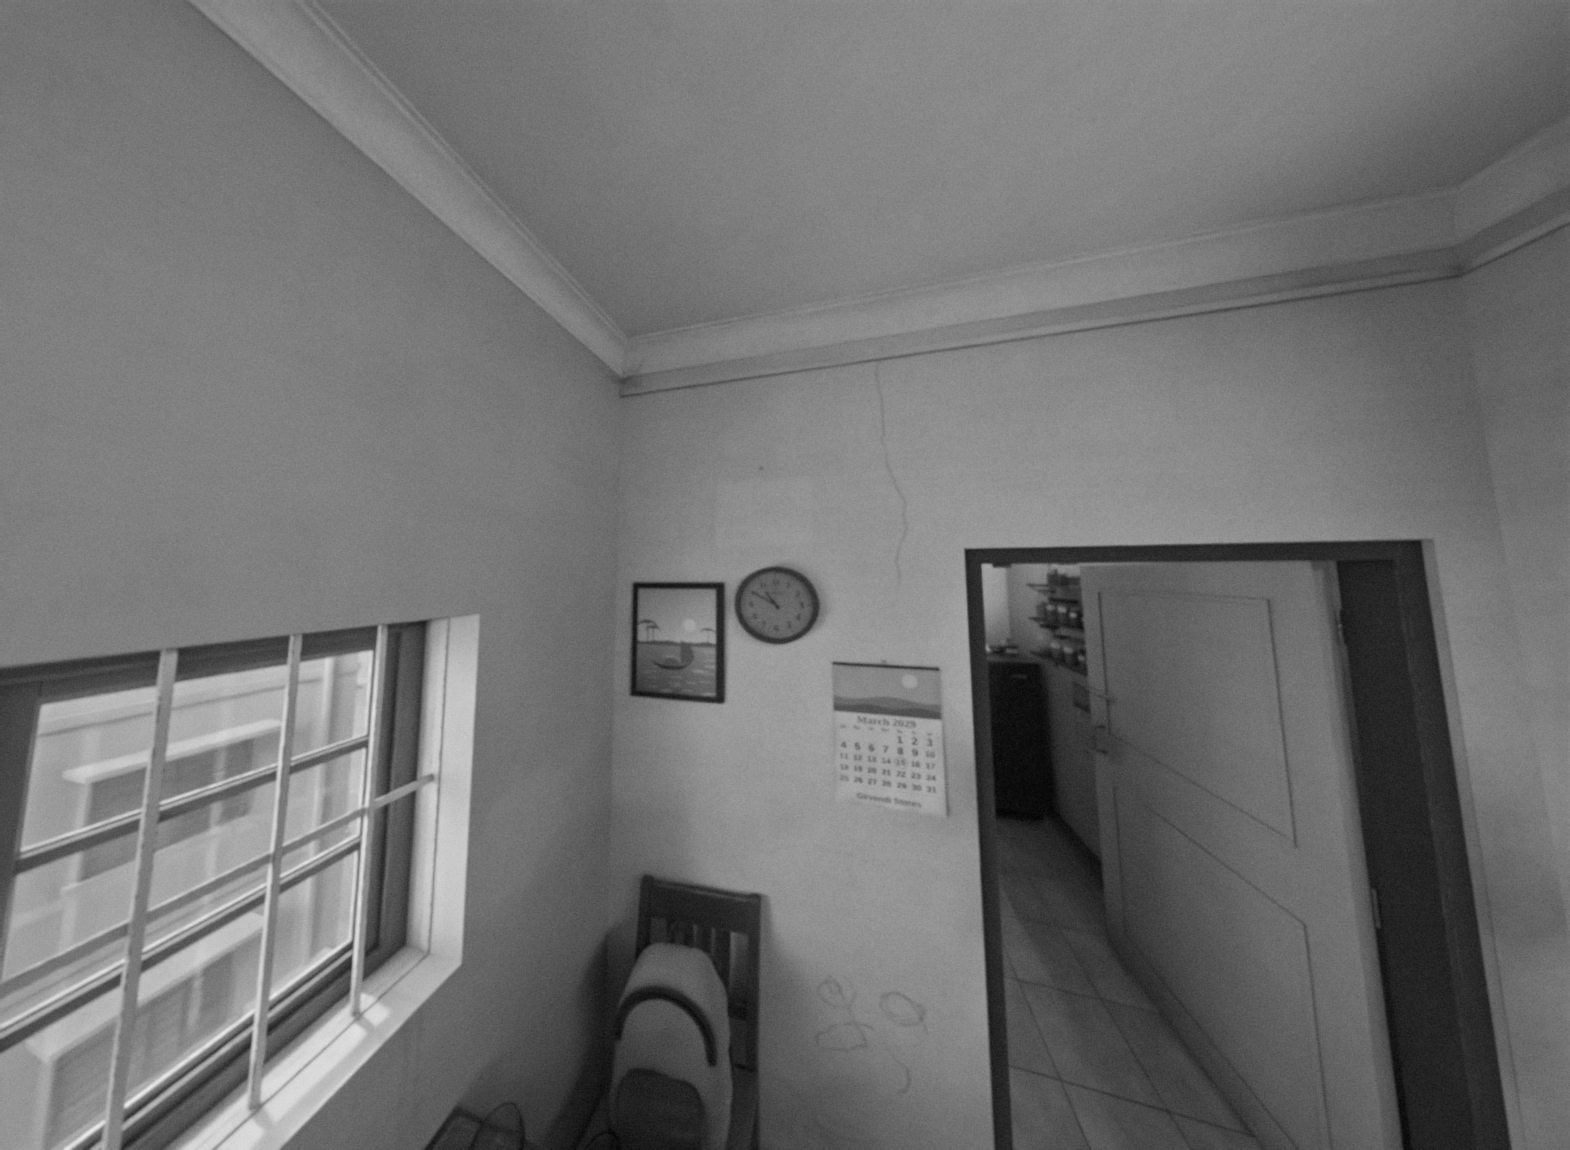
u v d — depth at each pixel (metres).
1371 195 0.753
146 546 0.408
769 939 1.033
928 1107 0.909
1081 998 1.407
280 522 0.506
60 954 0.406
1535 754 0.707
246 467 0.478
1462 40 0.533
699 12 0.502
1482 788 0.721
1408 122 0.630
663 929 1.112
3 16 0.344
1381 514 0.786
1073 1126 1.083
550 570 0.967
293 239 0.524
